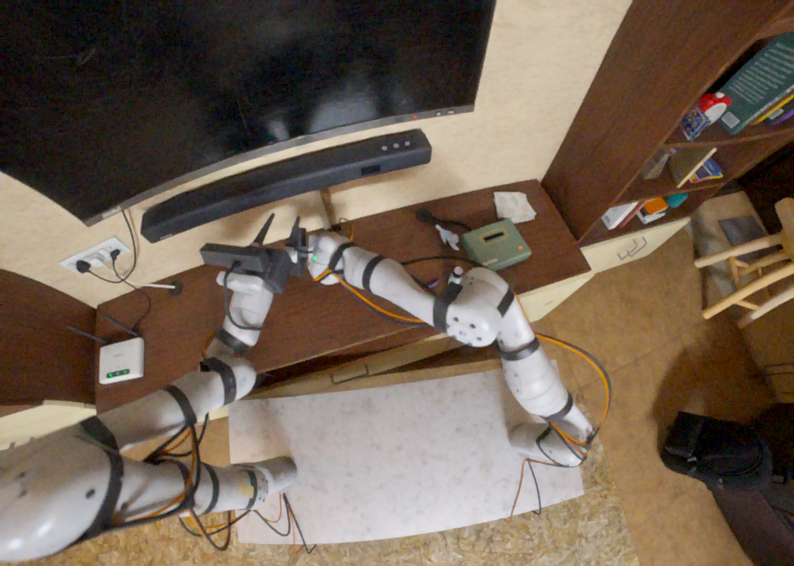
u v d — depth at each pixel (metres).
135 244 0.772
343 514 0.807
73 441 0.218
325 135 0.613
